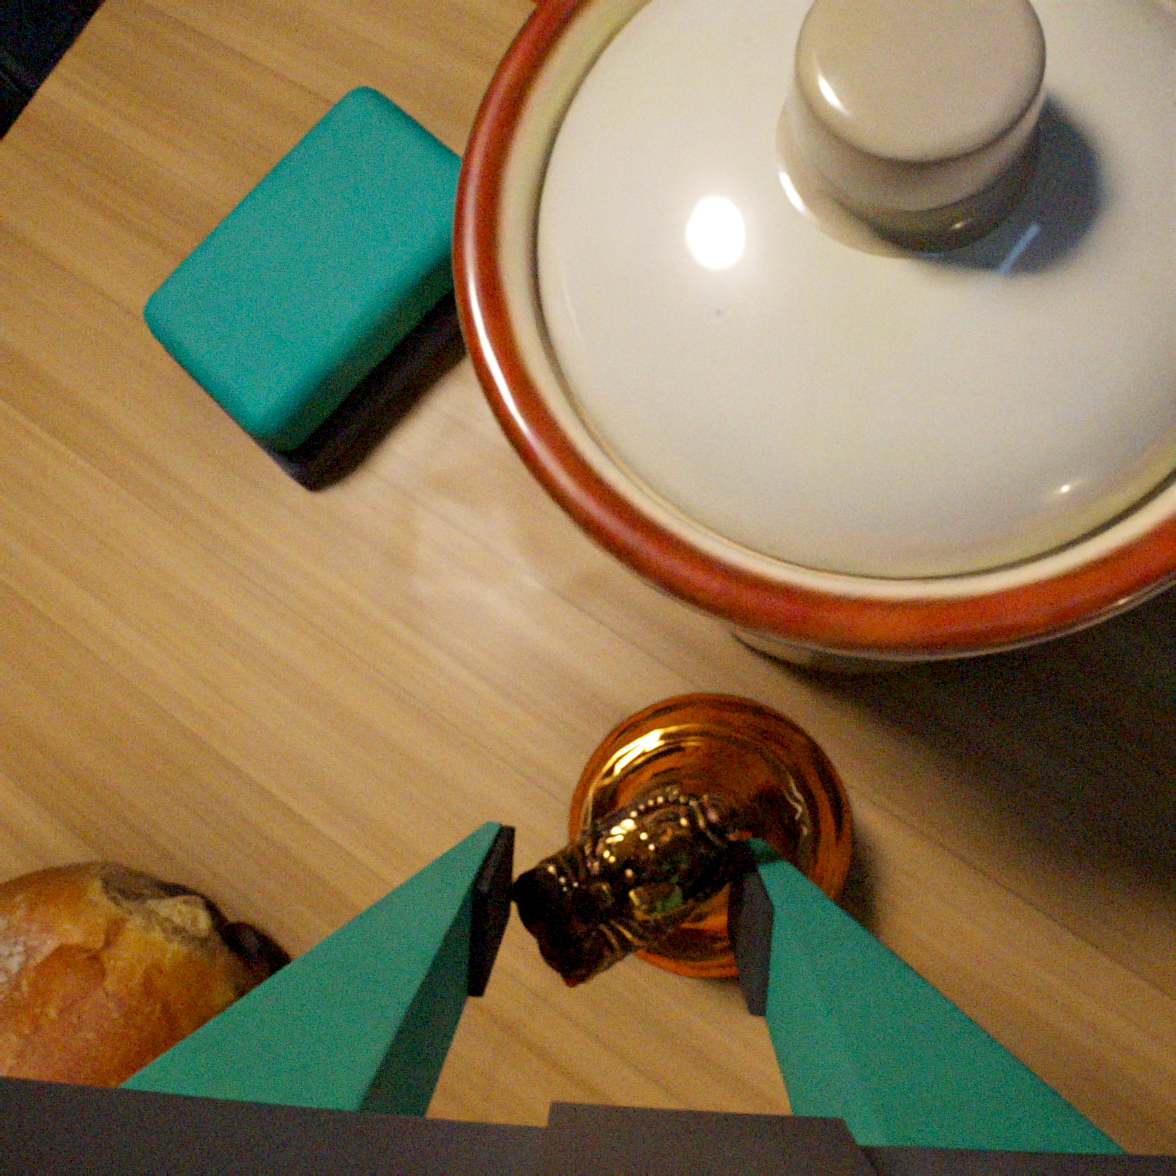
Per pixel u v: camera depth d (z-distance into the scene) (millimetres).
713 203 147
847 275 141
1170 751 276
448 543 316
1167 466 148
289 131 348
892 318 140
